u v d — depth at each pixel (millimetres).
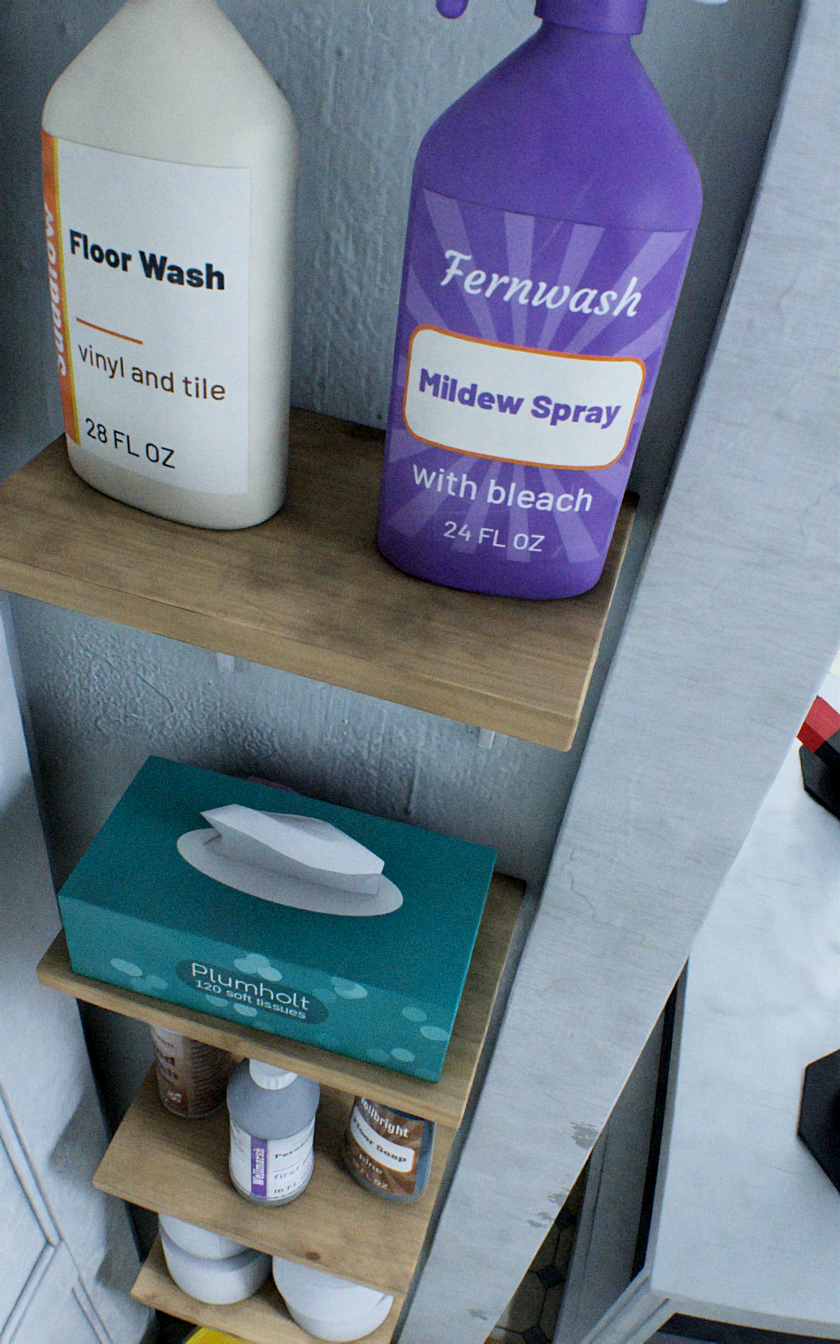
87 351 399
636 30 304
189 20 324
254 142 338
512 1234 991
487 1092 838
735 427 446
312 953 548
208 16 328
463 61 404
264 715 669
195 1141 837
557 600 426
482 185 323
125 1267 1169
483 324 349
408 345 368
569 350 352
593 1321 1399
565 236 327
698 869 616
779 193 385
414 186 340
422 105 419
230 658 635
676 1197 1033
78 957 592
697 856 609
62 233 375
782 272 402
